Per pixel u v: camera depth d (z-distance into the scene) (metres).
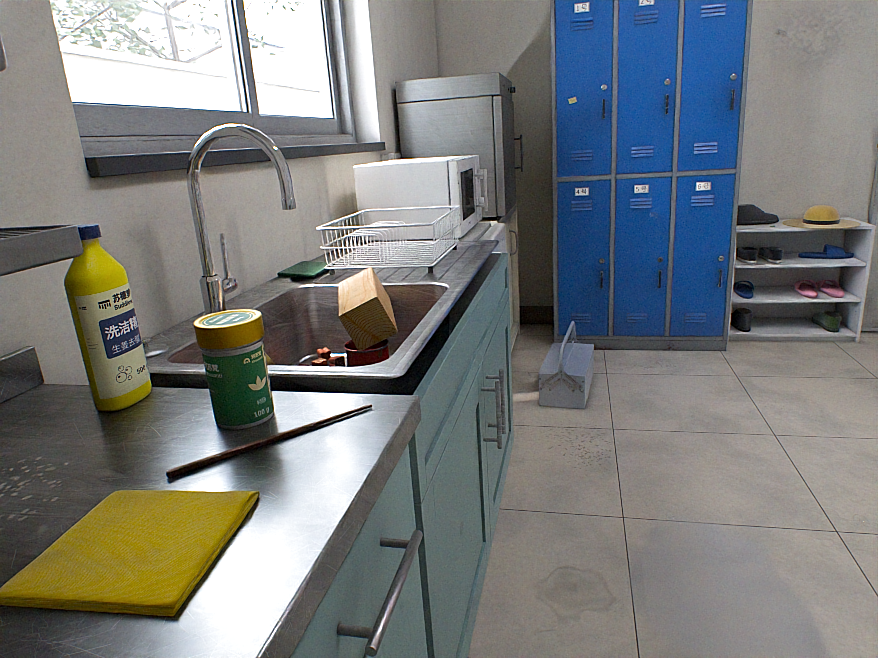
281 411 0.736
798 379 2.747
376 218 1.973
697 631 1.415
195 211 1.123
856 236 3.132
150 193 1.140
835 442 2.193
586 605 1.520
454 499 1.111
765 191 3.309
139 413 0.759
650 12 2.754
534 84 3.405
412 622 0.799
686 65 2.790
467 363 1.238
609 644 1.398
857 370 2.798
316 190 1.869
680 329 3.167
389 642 0.701
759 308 3.483
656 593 1.542
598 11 2.802
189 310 1.258
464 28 3.396
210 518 0.514
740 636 1.392
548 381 2.603
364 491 0.560
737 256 3.282
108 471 0.619
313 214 1.849
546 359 2.776
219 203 1.362
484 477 1.417
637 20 2.778
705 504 1.891
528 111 3.456
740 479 2.010
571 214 3.111
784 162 3.245
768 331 3.265
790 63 3.100
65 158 0.948
